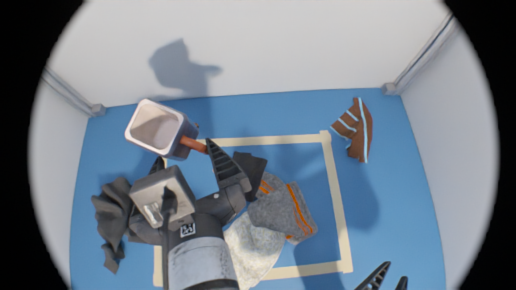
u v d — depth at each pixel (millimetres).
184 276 159
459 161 539
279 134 735
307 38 560
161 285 576
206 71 655
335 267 595
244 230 600
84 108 696
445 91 568
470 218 495
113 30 464
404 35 550
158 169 303
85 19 411
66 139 644
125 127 745
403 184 675
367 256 604
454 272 534
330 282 581
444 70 558
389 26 521
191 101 779
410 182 677
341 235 625
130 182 678
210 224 207
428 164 670
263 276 584
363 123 736
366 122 739
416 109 708
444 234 598
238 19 488
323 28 529
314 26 522
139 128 325
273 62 642
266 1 448
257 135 734
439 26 501
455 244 547
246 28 516
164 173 171
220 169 286
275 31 531
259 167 681
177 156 331
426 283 570
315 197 663
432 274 578
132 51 540
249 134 735
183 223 193
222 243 196
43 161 536
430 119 645
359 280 581
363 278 583
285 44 576
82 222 631
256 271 589
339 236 624
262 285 580
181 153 346
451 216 571
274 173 689
